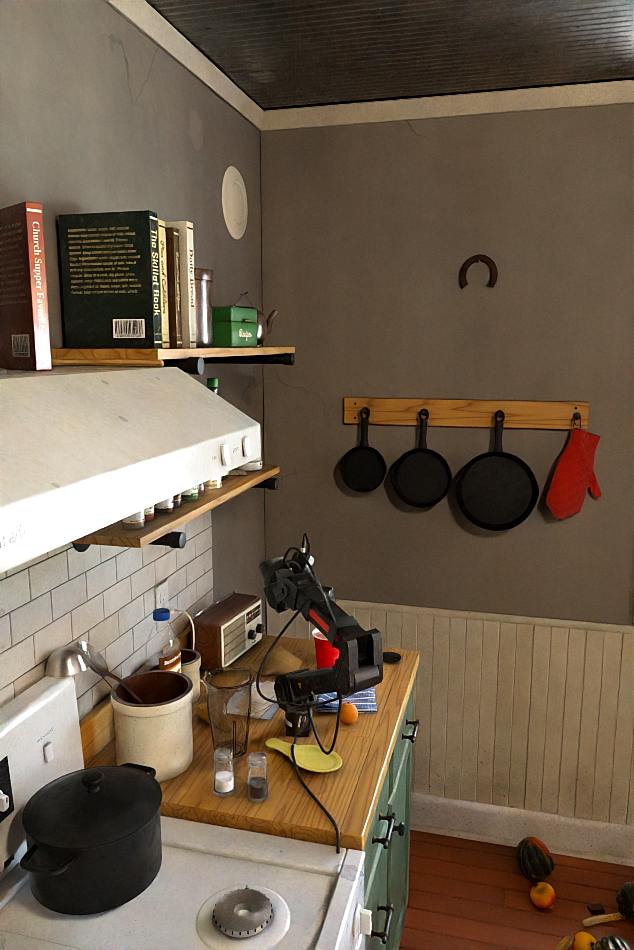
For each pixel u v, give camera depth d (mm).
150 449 897
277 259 2561
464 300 2425
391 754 1660
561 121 2263
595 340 2343
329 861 1306
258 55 2017
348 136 2432
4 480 656
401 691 1892
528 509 2417
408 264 2451
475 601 2584
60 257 1444
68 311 1434
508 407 2425
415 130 2375
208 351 1530
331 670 1518
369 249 2475
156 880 1277
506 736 2638
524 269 2362
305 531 2703
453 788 2724
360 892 1310
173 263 1502
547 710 2584
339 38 1899
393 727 1714
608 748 2551
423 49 1969
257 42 1924
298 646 2173
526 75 2168
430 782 2743
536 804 2652
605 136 2240
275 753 1606
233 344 1791
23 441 737
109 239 1387
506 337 2410
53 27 1390
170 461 923
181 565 2046
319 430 2625
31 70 1334
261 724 1728
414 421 2512
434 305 2452
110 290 1404
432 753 2722
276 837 1369
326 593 1585
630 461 2377
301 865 1299
